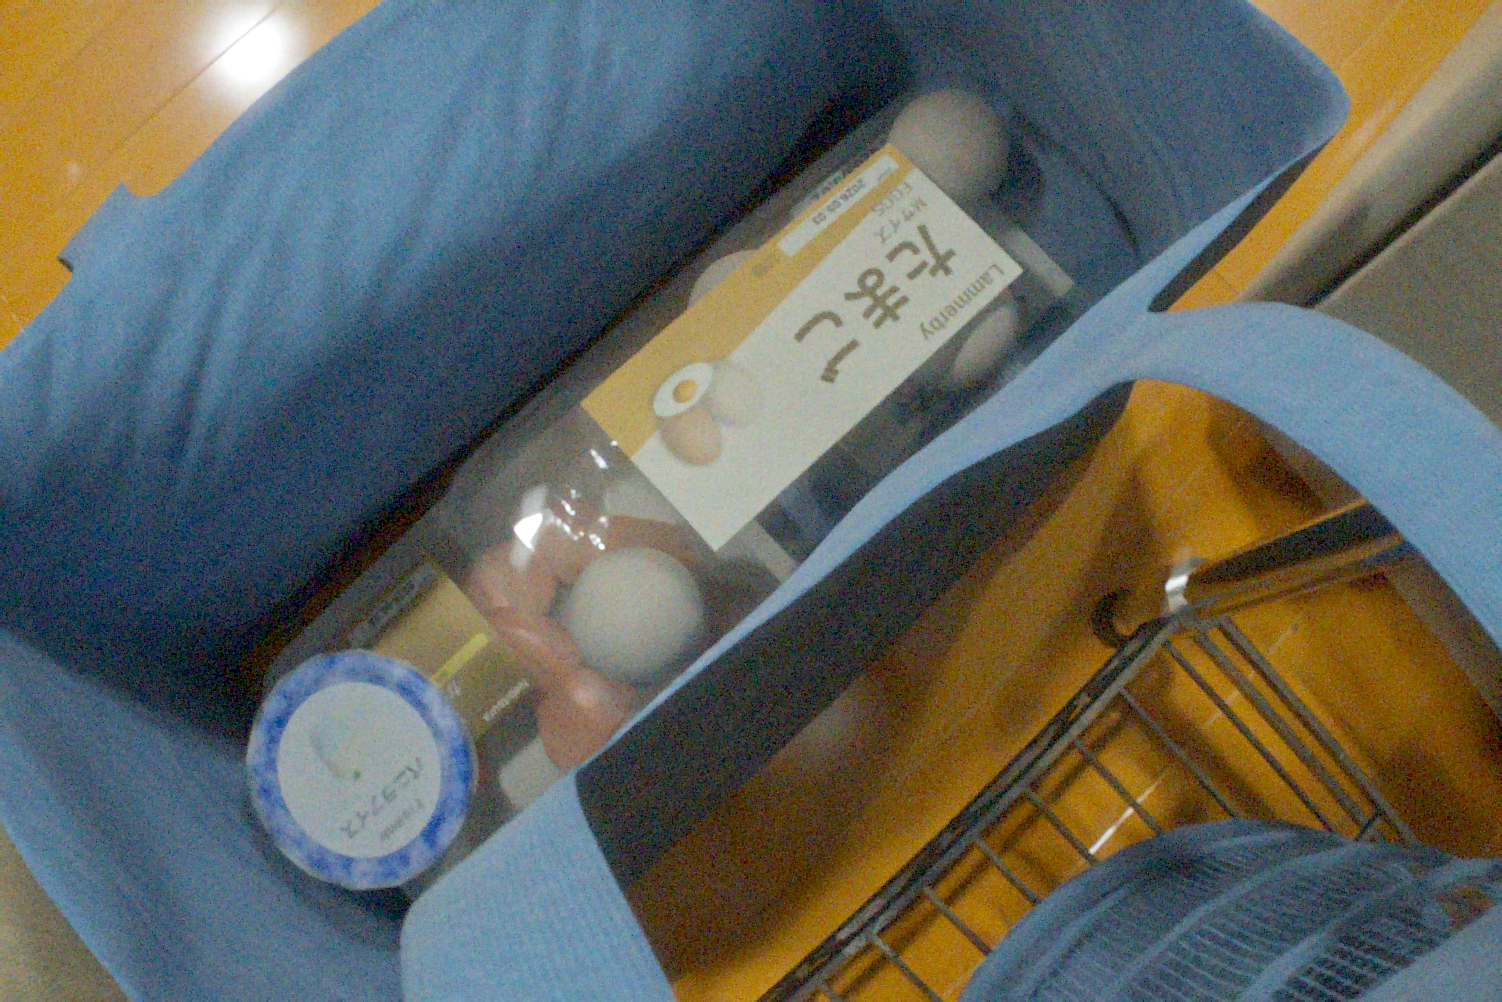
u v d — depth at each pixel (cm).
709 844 43.8
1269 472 47.1
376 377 31.8
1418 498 14.2
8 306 47.6
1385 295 31.9
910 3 39.1
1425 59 51.9
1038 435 40.2
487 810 40.2
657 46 32.4
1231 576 32.3
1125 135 36.5
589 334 41.7
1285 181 26.2
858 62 42.5
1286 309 18.4
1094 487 46.8
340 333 29.5
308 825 34.7
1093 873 34.3
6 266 48.0
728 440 35.3
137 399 26.4
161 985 21.1
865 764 44.5
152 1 51.1
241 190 27.0
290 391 29.4
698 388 35.6
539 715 40.9
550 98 30.6
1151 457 47.1
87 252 25.7
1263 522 46.7
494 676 41.1
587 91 31.1
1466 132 25.9
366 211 28.9
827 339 35.9
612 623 34.9
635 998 11.2
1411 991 11.5
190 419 27.8
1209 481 47.0
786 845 43.8
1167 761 44.7
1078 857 43.9
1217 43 26.9
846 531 24.7
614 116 32.0
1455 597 39.4
